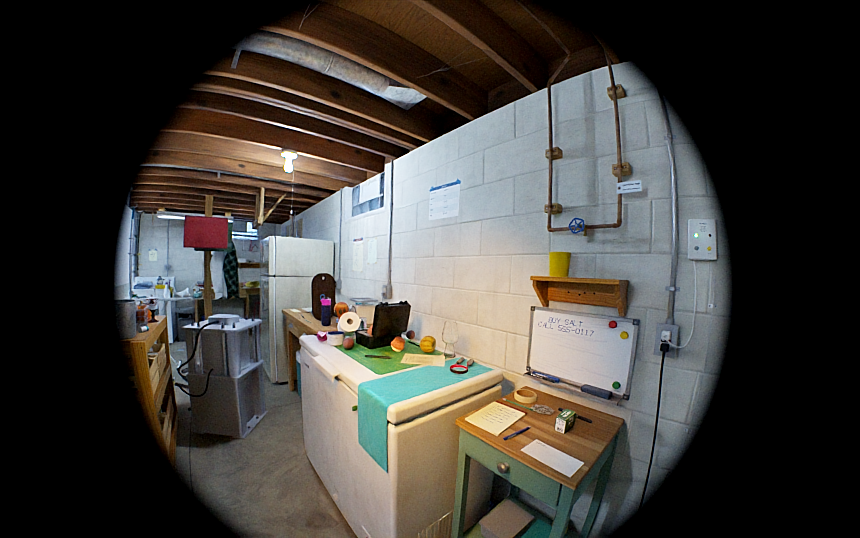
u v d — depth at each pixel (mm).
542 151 1205
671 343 751
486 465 893
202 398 1798
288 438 1923
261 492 1365
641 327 920
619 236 974
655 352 843
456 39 1160
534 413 1020
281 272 2773
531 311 1258
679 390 810
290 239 2805
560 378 1149
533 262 1263
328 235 3349
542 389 1232
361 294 2660
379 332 1425
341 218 3023
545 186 1204
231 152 1990
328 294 2243
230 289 3210
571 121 1089
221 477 1413
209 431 1818
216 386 1805
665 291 858
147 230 4029
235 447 1731
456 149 1633
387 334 1467
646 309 910
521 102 1272
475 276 1537
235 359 1823
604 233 1017
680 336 818
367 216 2539
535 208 1248
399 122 1652
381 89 1321
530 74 1144
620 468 947
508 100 1461
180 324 4044
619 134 893
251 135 1791
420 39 1170
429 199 1844
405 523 908
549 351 1194
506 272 1380
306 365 1596
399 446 864
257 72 1115
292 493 1397
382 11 990
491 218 1449
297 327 2321
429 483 970
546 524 1008
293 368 2917
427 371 1177
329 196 3324
